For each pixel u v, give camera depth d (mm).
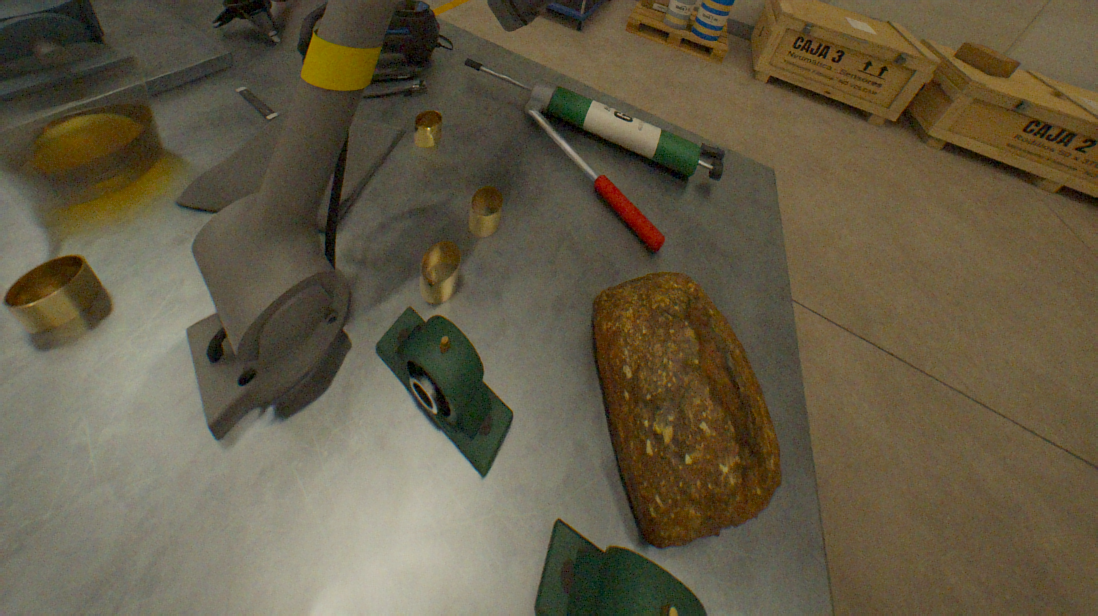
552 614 228
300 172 264
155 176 430
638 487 266
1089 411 1124
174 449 263
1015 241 1696
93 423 266
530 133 609
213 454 265
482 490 273
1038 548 848
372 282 378
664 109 2078
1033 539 859
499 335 359
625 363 311
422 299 373
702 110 2142
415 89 650
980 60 2256
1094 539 879
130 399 279
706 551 269
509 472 284
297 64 648
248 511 247
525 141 591
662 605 208
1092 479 979
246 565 230
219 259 267
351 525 250
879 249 1508
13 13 478
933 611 743
